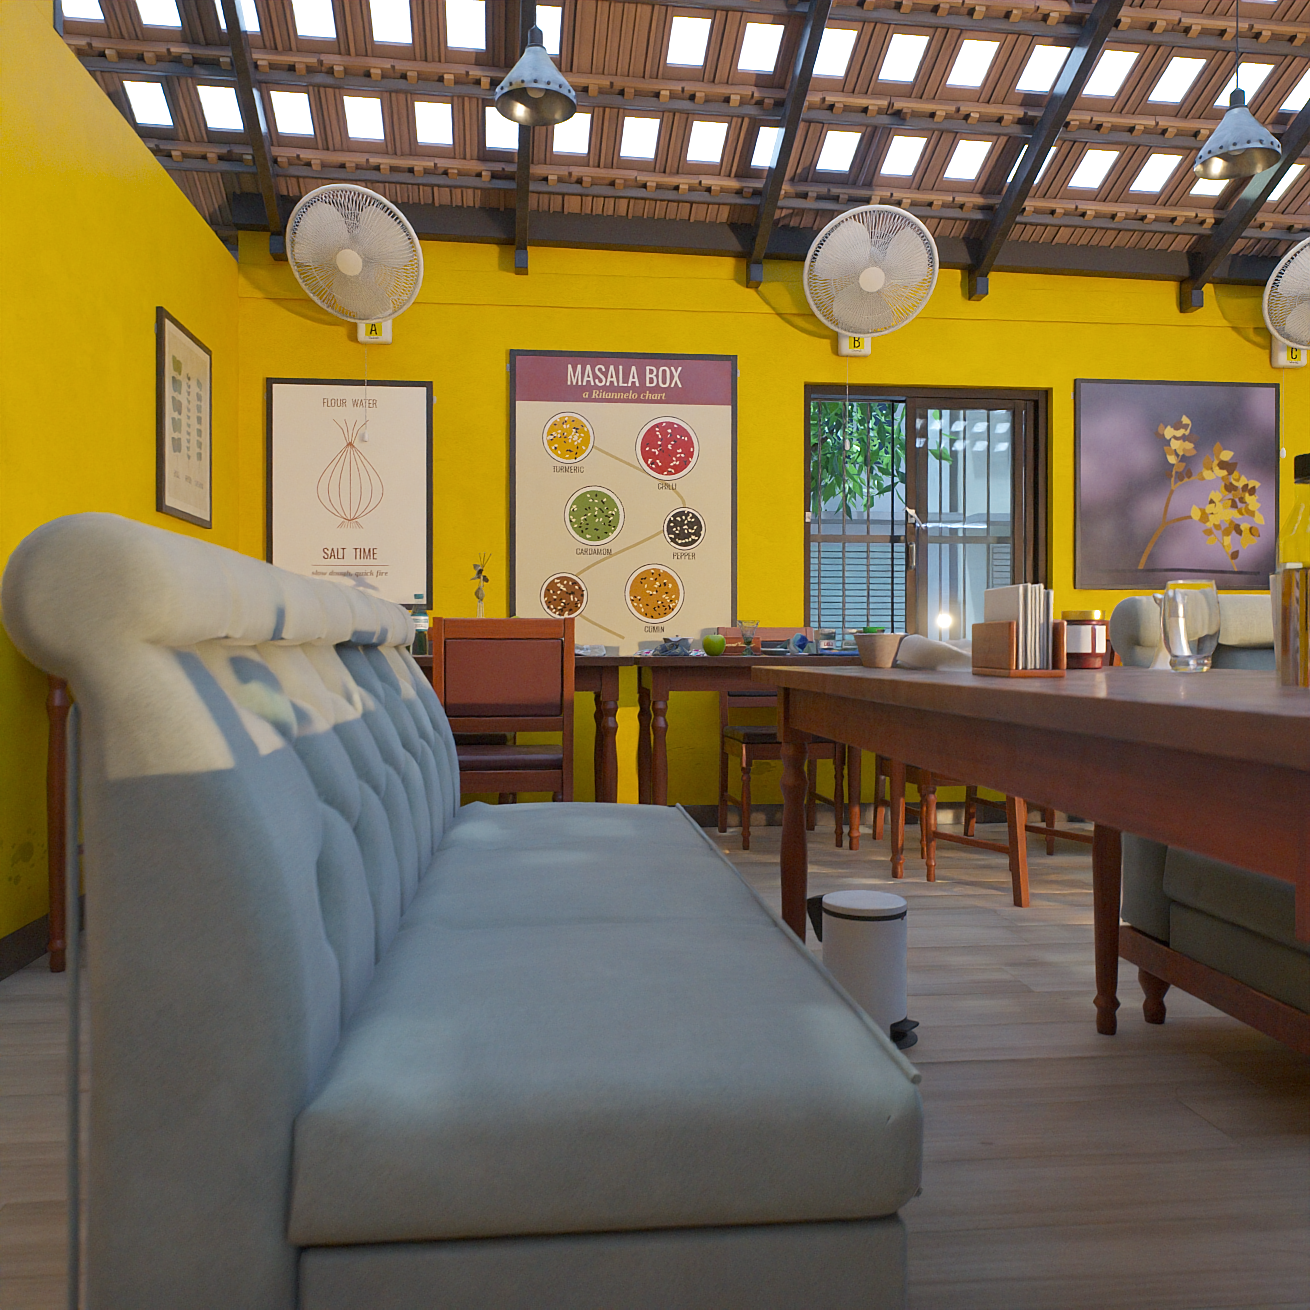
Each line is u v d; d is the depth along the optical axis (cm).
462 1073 98.0
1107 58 420.8
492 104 429.9
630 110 433.4
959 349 501.4
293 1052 92.3
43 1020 235.9
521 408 480.8
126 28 401.4
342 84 415.9
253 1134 90.6
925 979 265.6
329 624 160.2
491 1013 111.7
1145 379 509.8
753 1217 95.6
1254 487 512.7
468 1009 112.6
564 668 335.9
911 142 450.6
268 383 470.4
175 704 91.0
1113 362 508.3
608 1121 93.8
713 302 490.7
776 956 133.2
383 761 172.6
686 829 231.0
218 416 442.5
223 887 90.3
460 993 116.4
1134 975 268.9
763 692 477.3
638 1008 112.8
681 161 455.0
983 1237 149.2
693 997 116.5
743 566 492.3
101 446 324.6
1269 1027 189.8
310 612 145.7
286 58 410.1
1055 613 506.0
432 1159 92.3
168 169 451.9
